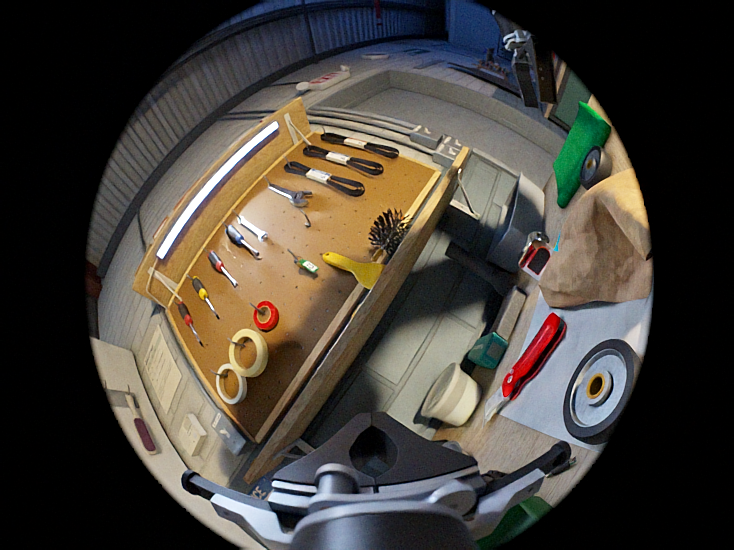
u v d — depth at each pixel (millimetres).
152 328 548
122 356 412
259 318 483
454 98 1140
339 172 667
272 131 656
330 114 865
